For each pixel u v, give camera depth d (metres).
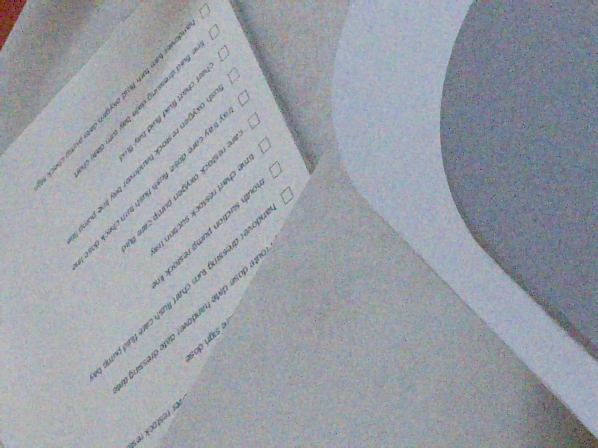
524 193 0.199
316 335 0.316
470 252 0.204
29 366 0.791
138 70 0.796
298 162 0.694
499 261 0.199
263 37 0.744
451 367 0.289
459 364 0.288
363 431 0.300
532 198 0.198
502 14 0.210
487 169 0.204
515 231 0.198
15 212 0.838
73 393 0.760
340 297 0.314
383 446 0.296
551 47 0.202
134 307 0.746
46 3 0.887
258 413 0.321
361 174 0.222
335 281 0.316
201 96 0.754
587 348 0.186
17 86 0.884
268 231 0.695
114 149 0.791
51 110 0.841
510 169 0.201
